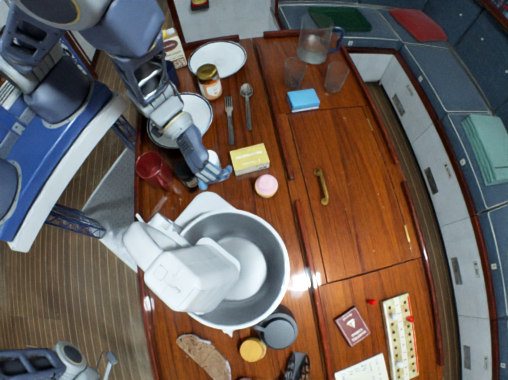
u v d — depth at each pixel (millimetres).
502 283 823
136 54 214
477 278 989
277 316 477
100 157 1559
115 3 148
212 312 472
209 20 1571
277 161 713
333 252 627
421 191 1455
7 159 397
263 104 780
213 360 529
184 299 236
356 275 607
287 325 448
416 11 1318
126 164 1333
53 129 415
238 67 824
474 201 1027
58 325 1174
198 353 534
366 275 605
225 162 714
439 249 1326
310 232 646
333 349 544
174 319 574
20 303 1198
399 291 587
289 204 671
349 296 589
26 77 285
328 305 583
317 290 576
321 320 551
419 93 1287
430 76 1216
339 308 579
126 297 1261
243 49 825
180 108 427
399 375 487
